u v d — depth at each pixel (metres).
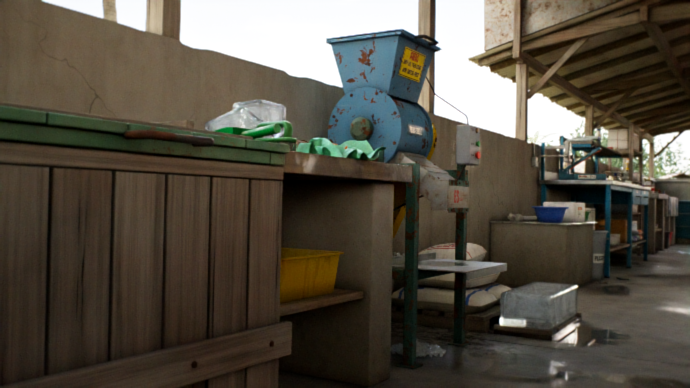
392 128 2.777
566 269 4.931
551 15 5.885
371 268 2.298
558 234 4.951
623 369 2.621
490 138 5.220
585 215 5.562
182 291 1.202
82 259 1.024
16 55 1.909
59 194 0.989
